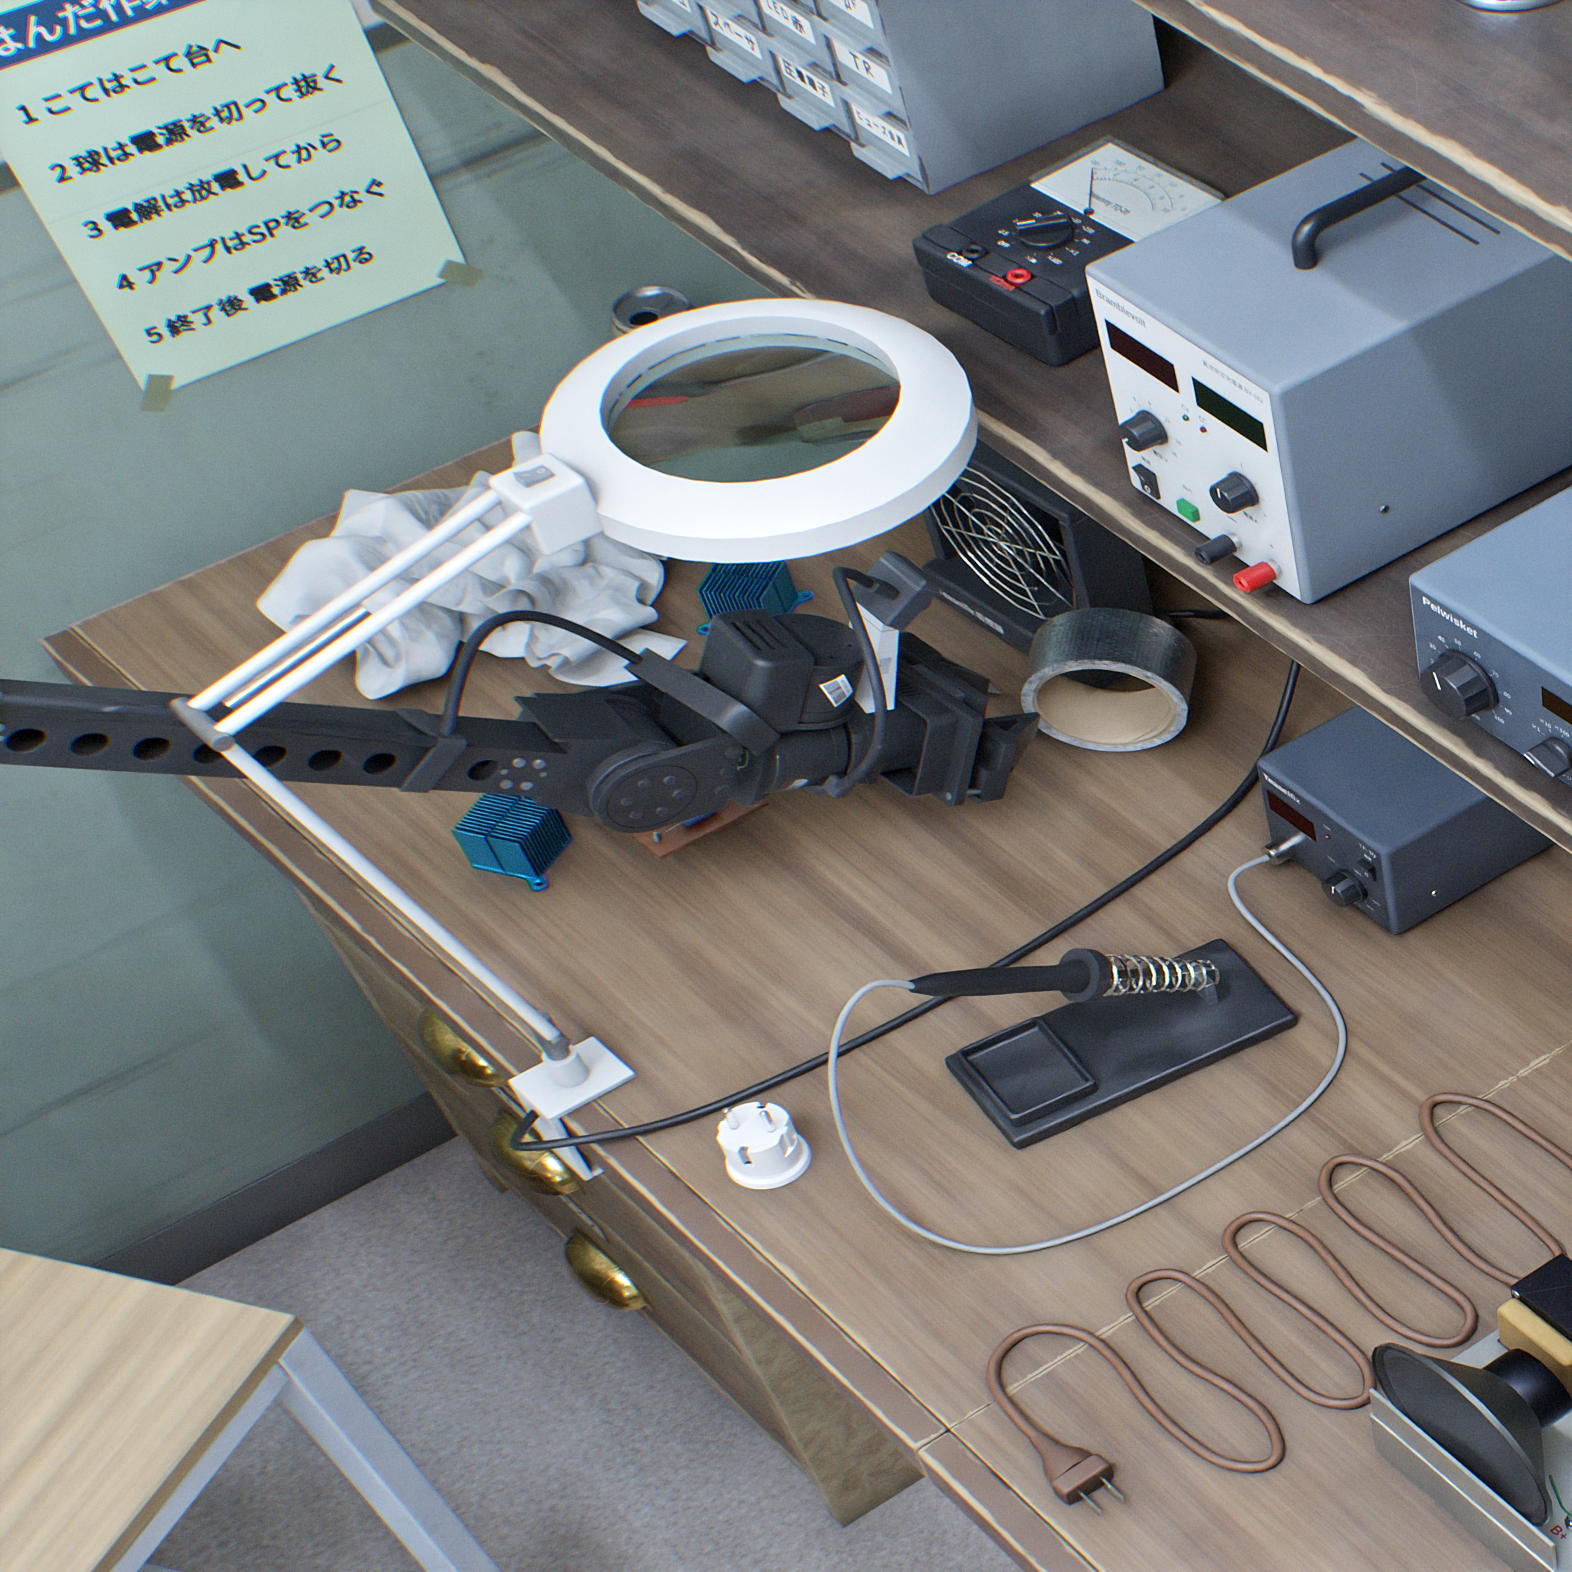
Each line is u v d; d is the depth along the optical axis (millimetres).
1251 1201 1708
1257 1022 1775
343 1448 1852
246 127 1921
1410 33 1243
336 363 2073
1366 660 1478
